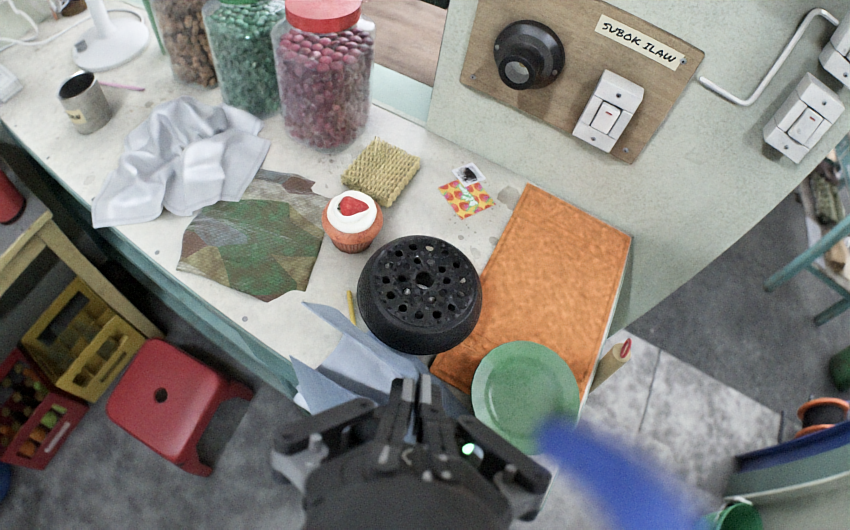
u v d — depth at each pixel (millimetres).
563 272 549
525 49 453
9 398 1028
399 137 669
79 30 806
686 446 1242
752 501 1017
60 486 989
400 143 661
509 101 551
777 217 1941
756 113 379
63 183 566
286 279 512
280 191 578
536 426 429
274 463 166
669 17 373
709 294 1617
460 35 532
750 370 1416
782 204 2009
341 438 188
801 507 807
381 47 809
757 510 998
